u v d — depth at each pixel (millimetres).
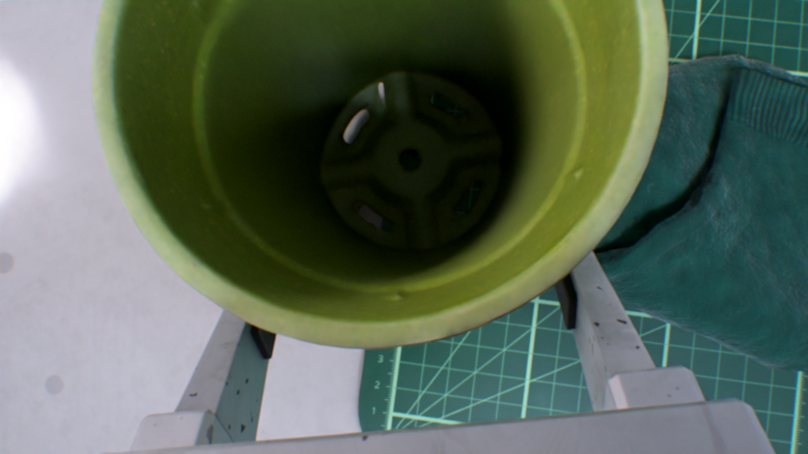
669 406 76
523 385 216
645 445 72
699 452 70
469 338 219
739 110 204
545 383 216
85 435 229
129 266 233
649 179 196
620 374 99
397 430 79
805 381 210
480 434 76
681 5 223
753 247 198
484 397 217
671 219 191
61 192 237
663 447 71
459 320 109
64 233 236
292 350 226
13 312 235
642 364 103
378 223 228
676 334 214
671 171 198
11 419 232
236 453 79
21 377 233
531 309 218
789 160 202
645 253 188
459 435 76
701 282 193
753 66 213
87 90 240
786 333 193
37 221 237
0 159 240
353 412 223
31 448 230
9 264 237
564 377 216
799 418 209
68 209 237
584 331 120
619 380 98
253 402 126
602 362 107
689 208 192
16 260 237
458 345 219
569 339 217
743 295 193
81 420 230
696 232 192
